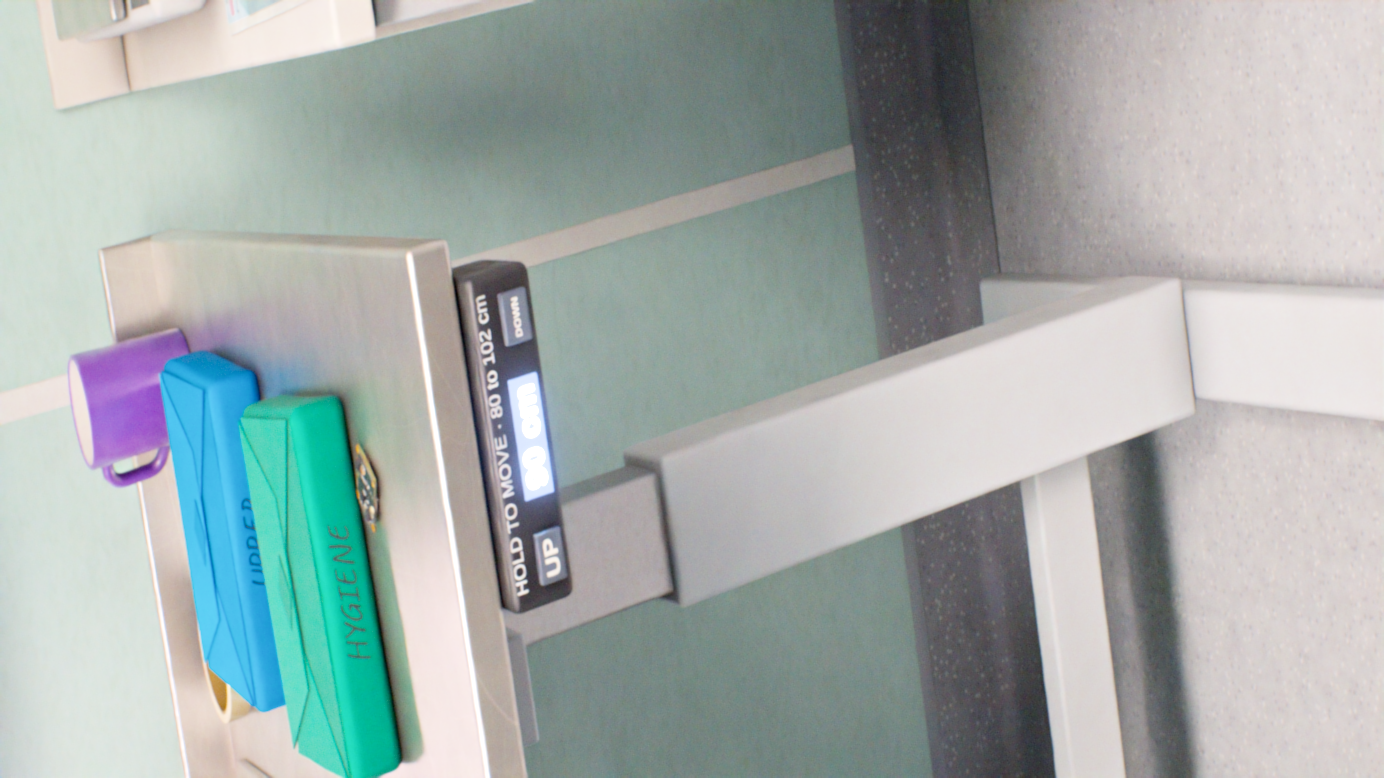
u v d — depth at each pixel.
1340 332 1.929
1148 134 2.196
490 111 2.294
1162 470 2.269
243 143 2.183
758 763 2.464
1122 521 2.345
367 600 1.605
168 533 2.092
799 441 1.932
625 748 2.392
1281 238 2.050
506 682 1.466
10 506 2.101
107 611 2.145
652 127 2.375
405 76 2.253
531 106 2.314
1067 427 2.055
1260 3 2.021
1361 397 1.920
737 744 2.451
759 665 2.459
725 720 2.444
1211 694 2.261
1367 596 2.031
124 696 2.155
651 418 2.389
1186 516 2.247
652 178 2.378
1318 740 2.126
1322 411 1.968
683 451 1.885
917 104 2.516
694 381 2.410
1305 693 2.131
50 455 2.115
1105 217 2.281
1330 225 1.990
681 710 2.419
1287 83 2.008
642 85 2.368
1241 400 2.062
